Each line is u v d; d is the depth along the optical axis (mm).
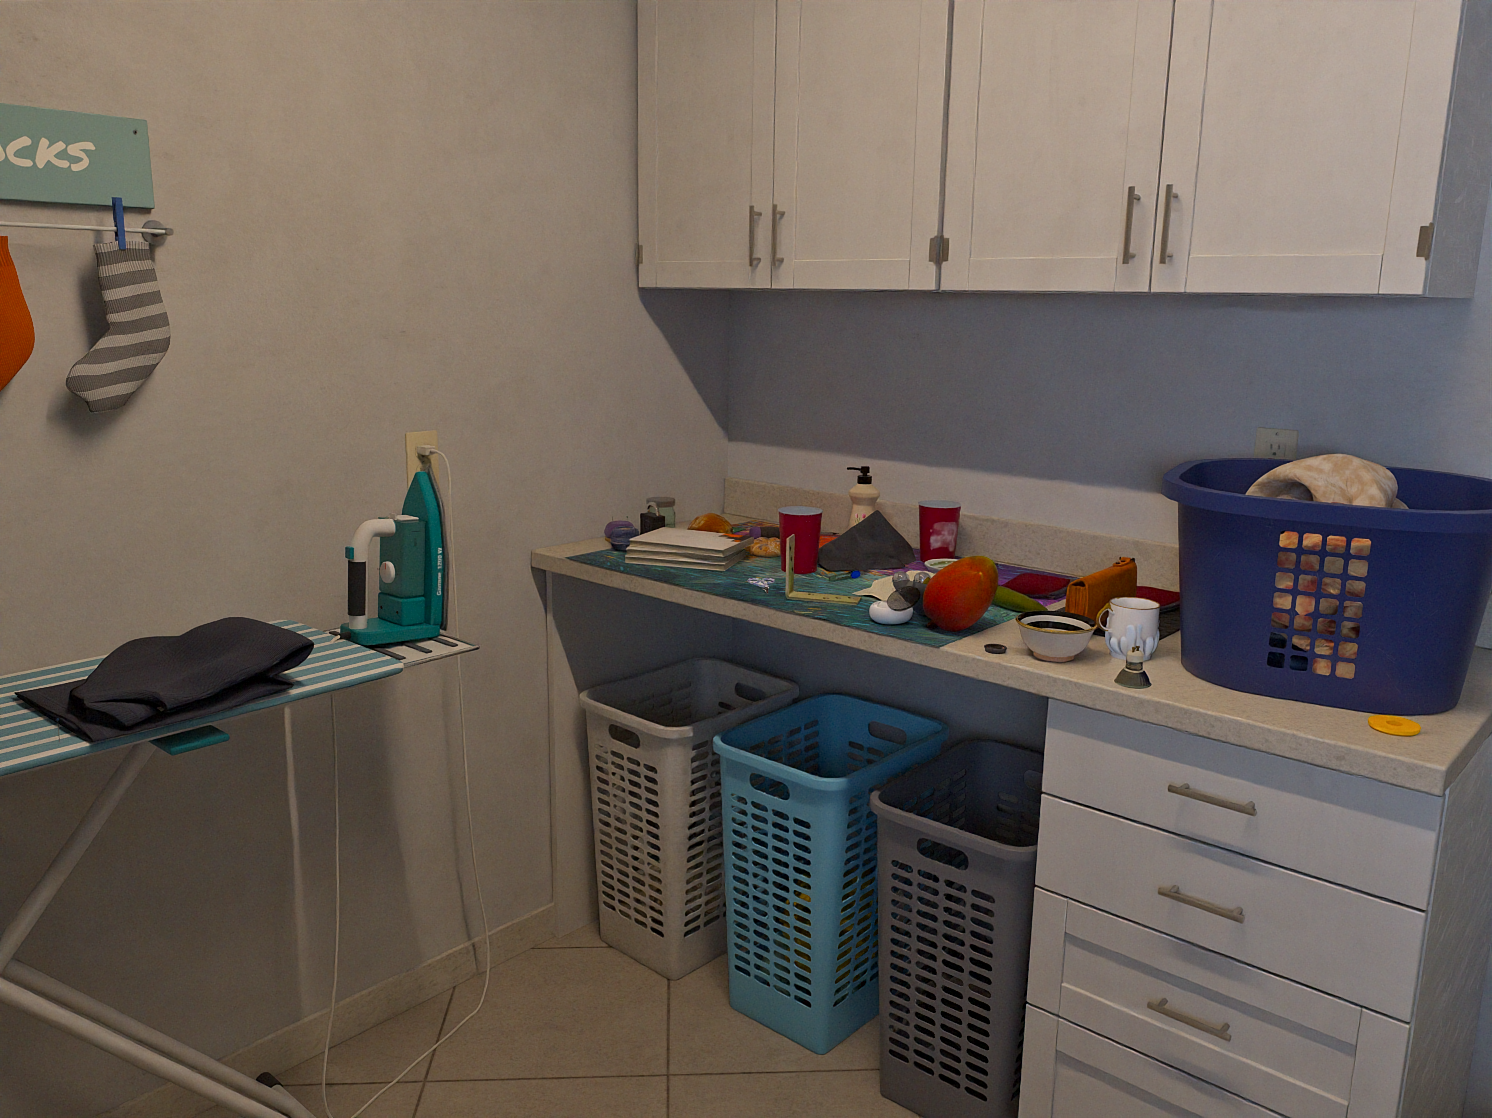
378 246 2122
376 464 2186
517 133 2308
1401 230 1595
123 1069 2001
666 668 2756
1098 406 2253
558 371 2473
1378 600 1519
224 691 1632
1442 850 1450
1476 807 1604
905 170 2097
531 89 2317
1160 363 2162
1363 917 1490
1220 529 1607
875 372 2582
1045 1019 1828
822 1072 2241
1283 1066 1595
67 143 1715
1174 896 1622
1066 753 1735
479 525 2381
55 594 1808
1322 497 1690
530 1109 2129
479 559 2394
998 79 1955
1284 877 1549
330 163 2032
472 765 2460
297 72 1965
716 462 2882
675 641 2834
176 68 1824
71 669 1762
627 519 2687
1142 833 1674
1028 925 1930
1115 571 1931
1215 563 1625
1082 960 1777
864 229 2173
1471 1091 1997
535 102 2328
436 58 2153
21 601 1774
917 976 2253
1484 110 1689
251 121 1921
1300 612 1569
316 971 2254
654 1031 2358
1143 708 1623
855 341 2605
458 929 2499
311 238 2027
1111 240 1869
